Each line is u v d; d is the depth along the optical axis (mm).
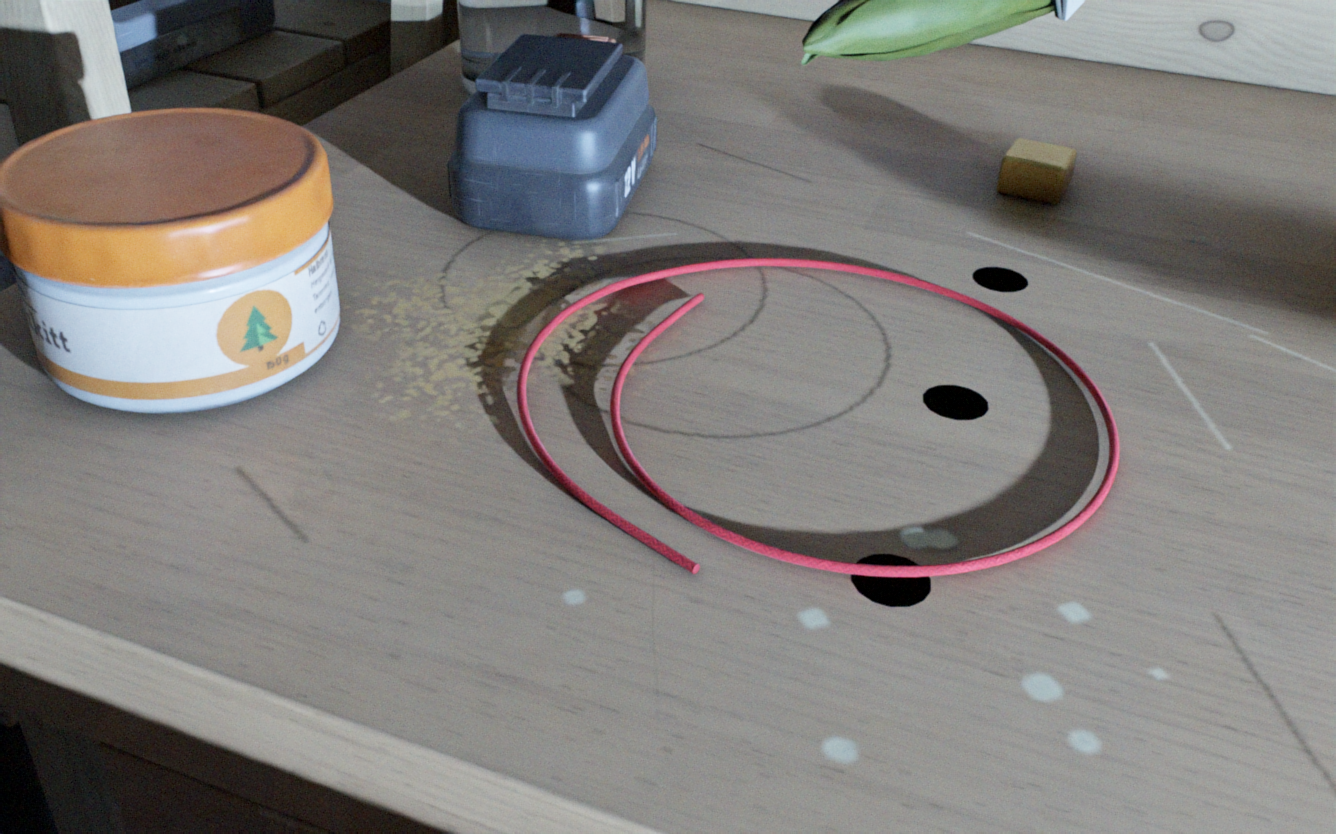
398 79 585
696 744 254
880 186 497
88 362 335
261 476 325
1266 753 257
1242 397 372
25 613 282
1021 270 438
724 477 331
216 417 347
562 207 436
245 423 345
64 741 401
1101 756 255
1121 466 341
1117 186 504
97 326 327
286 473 326
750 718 261
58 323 331
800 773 249
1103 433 354
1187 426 358
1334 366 389
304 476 326
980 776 250
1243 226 475
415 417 350
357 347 381
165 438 338
